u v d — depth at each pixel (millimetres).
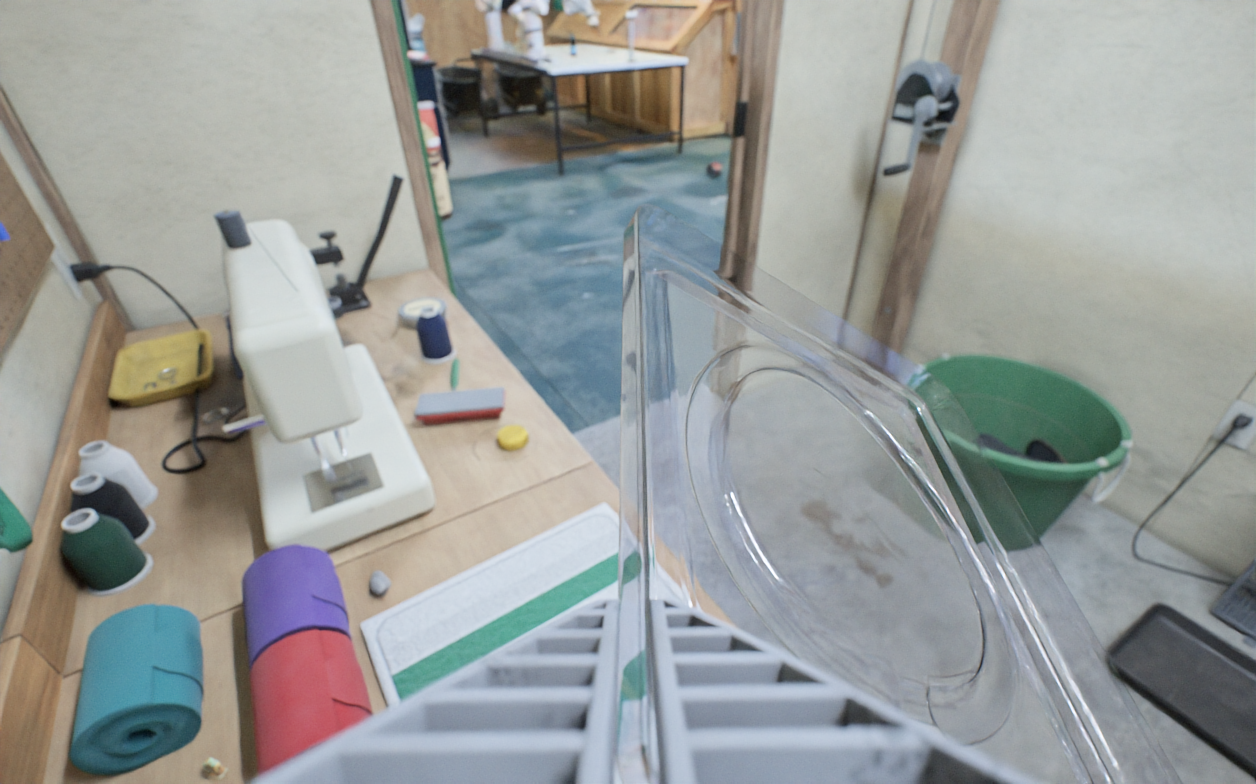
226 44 1060
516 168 5305
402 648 590
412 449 763
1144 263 1559
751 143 1834
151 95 1040
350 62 1169
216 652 594
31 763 490
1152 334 1592
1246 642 1450
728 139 6199
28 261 804
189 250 1176
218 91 1085
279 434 607
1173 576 1621
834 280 2318
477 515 744
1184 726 1296
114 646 514
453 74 6794
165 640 530
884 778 68
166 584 662
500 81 6887
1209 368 1511
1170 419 1616
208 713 544
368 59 1182
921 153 1891
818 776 68
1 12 908
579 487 784
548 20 8207
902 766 68
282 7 1077
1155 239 1524
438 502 763
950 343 2108
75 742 463
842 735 70
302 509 672
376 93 1217
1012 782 60
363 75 1190
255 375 567
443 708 80
